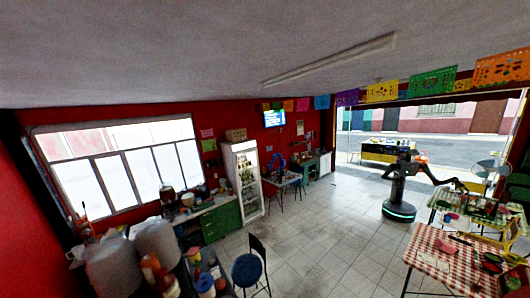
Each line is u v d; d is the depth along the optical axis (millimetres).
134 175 2564
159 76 1149
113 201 2447
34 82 987
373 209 3432
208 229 2842
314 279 2166
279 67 1263
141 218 2656
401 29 811
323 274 2217
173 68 1014
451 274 1403
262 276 2283
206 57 894
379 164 5797
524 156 2489
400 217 2920
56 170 2061
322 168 5105
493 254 1480
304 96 4590
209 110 3033
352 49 990
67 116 1991
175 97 2179
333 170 5565
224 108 3206
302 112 4657
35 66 769
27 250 1629
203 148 3084
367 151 5659
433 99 3987
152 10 482
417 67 1944
